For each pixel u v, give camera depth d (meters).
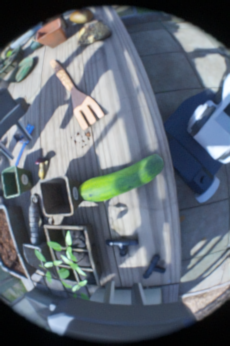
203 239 0.952
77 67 0.329
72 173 0.332
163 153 0.281
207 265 0.935
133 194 0.298
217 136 0.352
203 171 0.773
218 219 0.926
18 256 0.326
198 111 0.393
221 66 0.846
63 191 0.338
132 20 0.988
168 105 1.017
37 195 0.362
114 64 0.302
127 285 0.303
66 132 0.335
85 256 0.280
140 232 0.295
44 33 0.308
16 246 0.310
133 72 0.291
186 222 0.999
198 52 0.898
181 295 0.981
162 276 0.281
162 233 0.283
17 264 0.342
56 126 0.343
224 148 0.356
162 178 0.282
